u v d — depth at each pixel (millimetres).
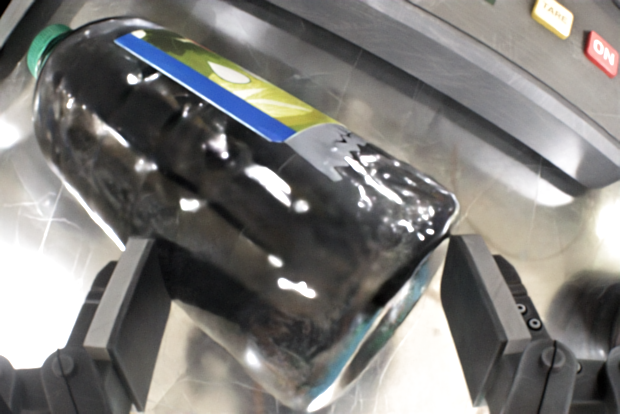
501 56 159
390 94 202
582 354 182
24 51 201
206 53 132
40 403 67
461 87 181
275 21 207
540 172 198
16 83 197
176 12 207
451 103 203
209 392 174
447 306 113
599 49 158
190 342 178
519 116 175
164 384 173
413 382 178
